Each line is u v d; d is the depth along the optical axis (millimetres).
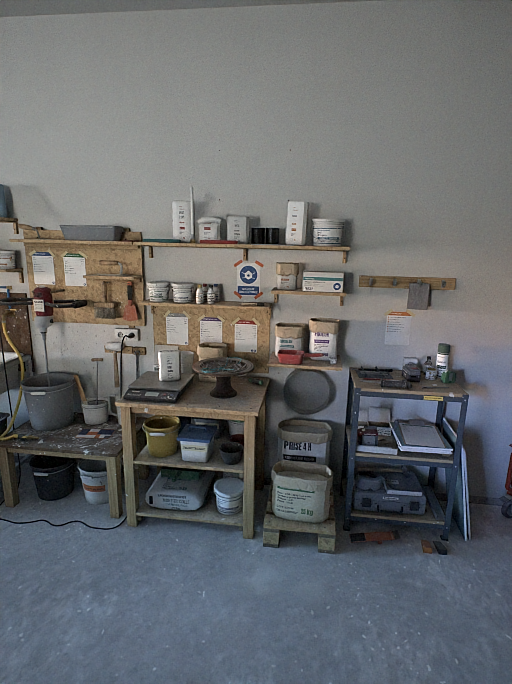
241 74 2448
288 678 1706
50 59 2560
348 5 2303
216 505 2603
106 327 2918
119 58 2510
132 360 2951
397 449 2447
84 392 3057
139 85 2531
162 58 2481
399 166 2455
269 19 2366
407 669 1752
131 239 2717
